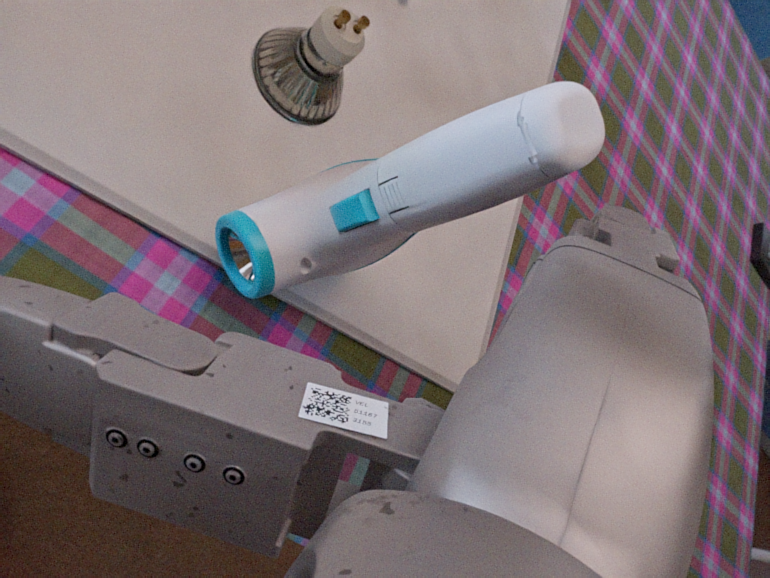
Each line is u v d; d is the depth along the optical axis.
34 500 0.821
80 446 0.094
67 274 0.193
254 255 0.187
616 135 0.465
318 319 0.253
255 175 0.241
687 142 0.558
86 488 0.865
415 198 0.160
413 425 0.089
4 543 0.791
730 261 0.580
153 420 0.079
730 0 0.890
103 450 0.083
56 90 0.197
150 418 0.079
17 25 0.192
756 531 2.391
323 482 0.087
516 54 0.383
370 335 0.267
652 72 0.531
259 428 0.078
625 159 0.468
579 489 0.064
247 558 1.004
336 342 0.258
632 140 0.482
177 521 0.088
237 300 0.231
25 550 0.805
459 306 0.308
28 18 0.195
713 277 0.546
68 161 0.196
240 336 0.101
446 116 0.327
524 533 0.052
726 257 0.575
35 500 0.822
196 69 0.232
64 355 0.085
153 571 0.905
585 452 0.068
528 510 0.061
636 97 0.501
